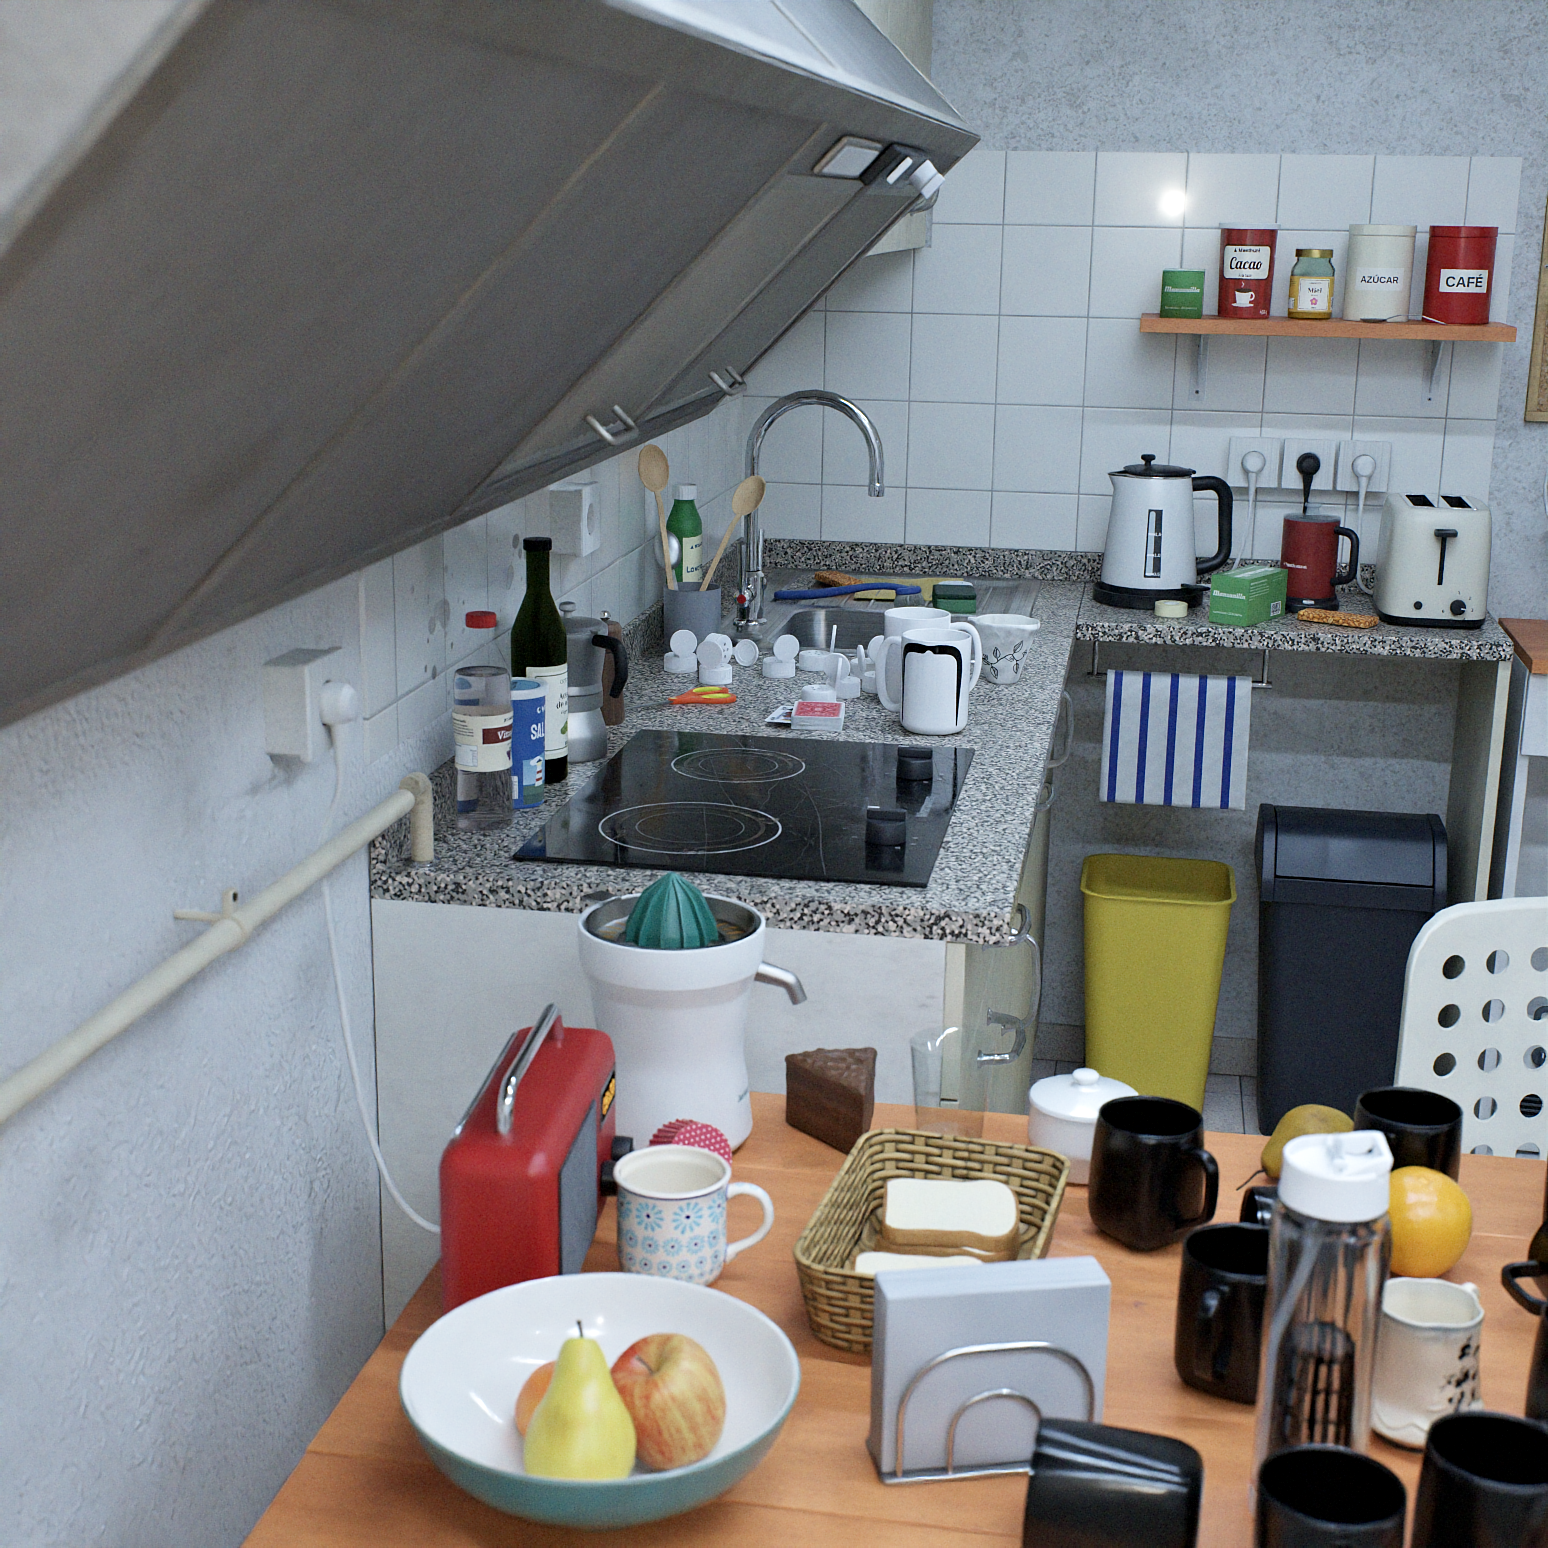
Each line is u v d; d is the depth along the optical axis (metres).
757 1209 1.750
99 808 1.538
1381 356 3.590
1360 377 3.604
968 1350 1.362
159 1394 1.695
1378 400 3.608
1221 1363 1.464
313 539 1.251
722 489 3.666
